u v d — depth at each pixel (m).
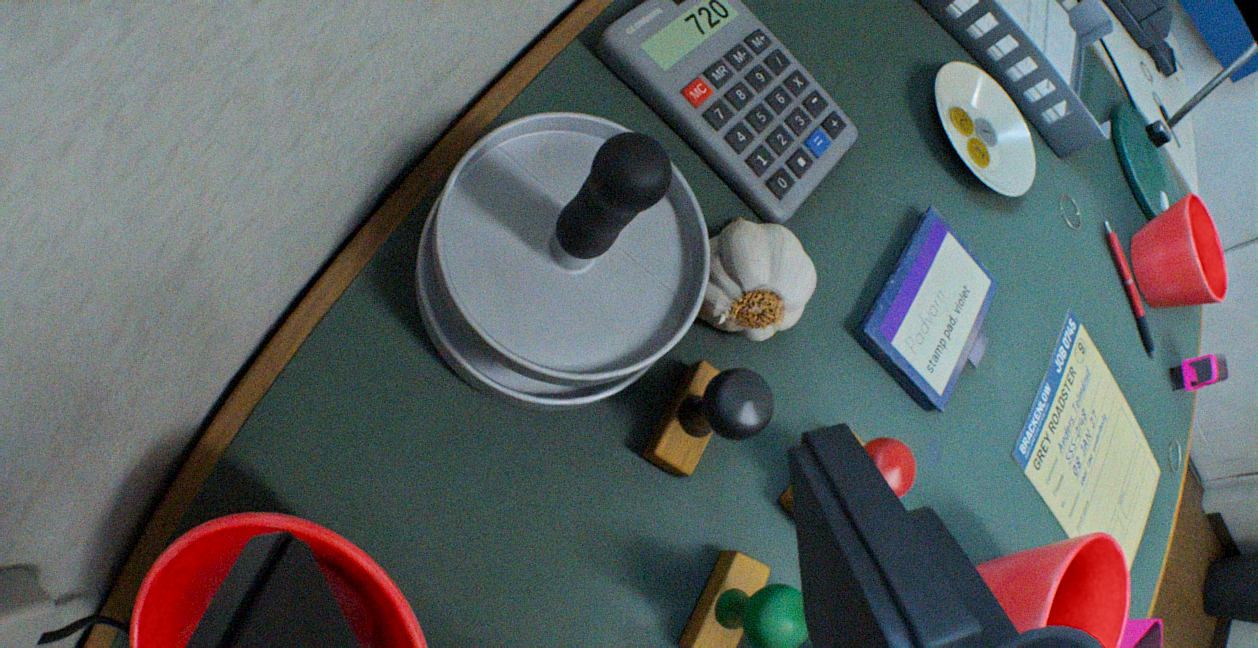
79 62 0.084
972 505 0.411
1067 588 0.371
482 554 0.313
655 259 0.316
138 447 0.227
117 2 0.083
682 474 0.336
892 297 0.402
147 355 0.194
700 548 0.347
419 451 0.313
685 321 0.301
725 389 0.291
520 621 0.312
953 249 0.428
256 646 0.067
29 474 0.142
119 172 0.121
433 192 0.339
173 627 0.205
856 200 0.426
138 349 0.185
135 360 0.186
